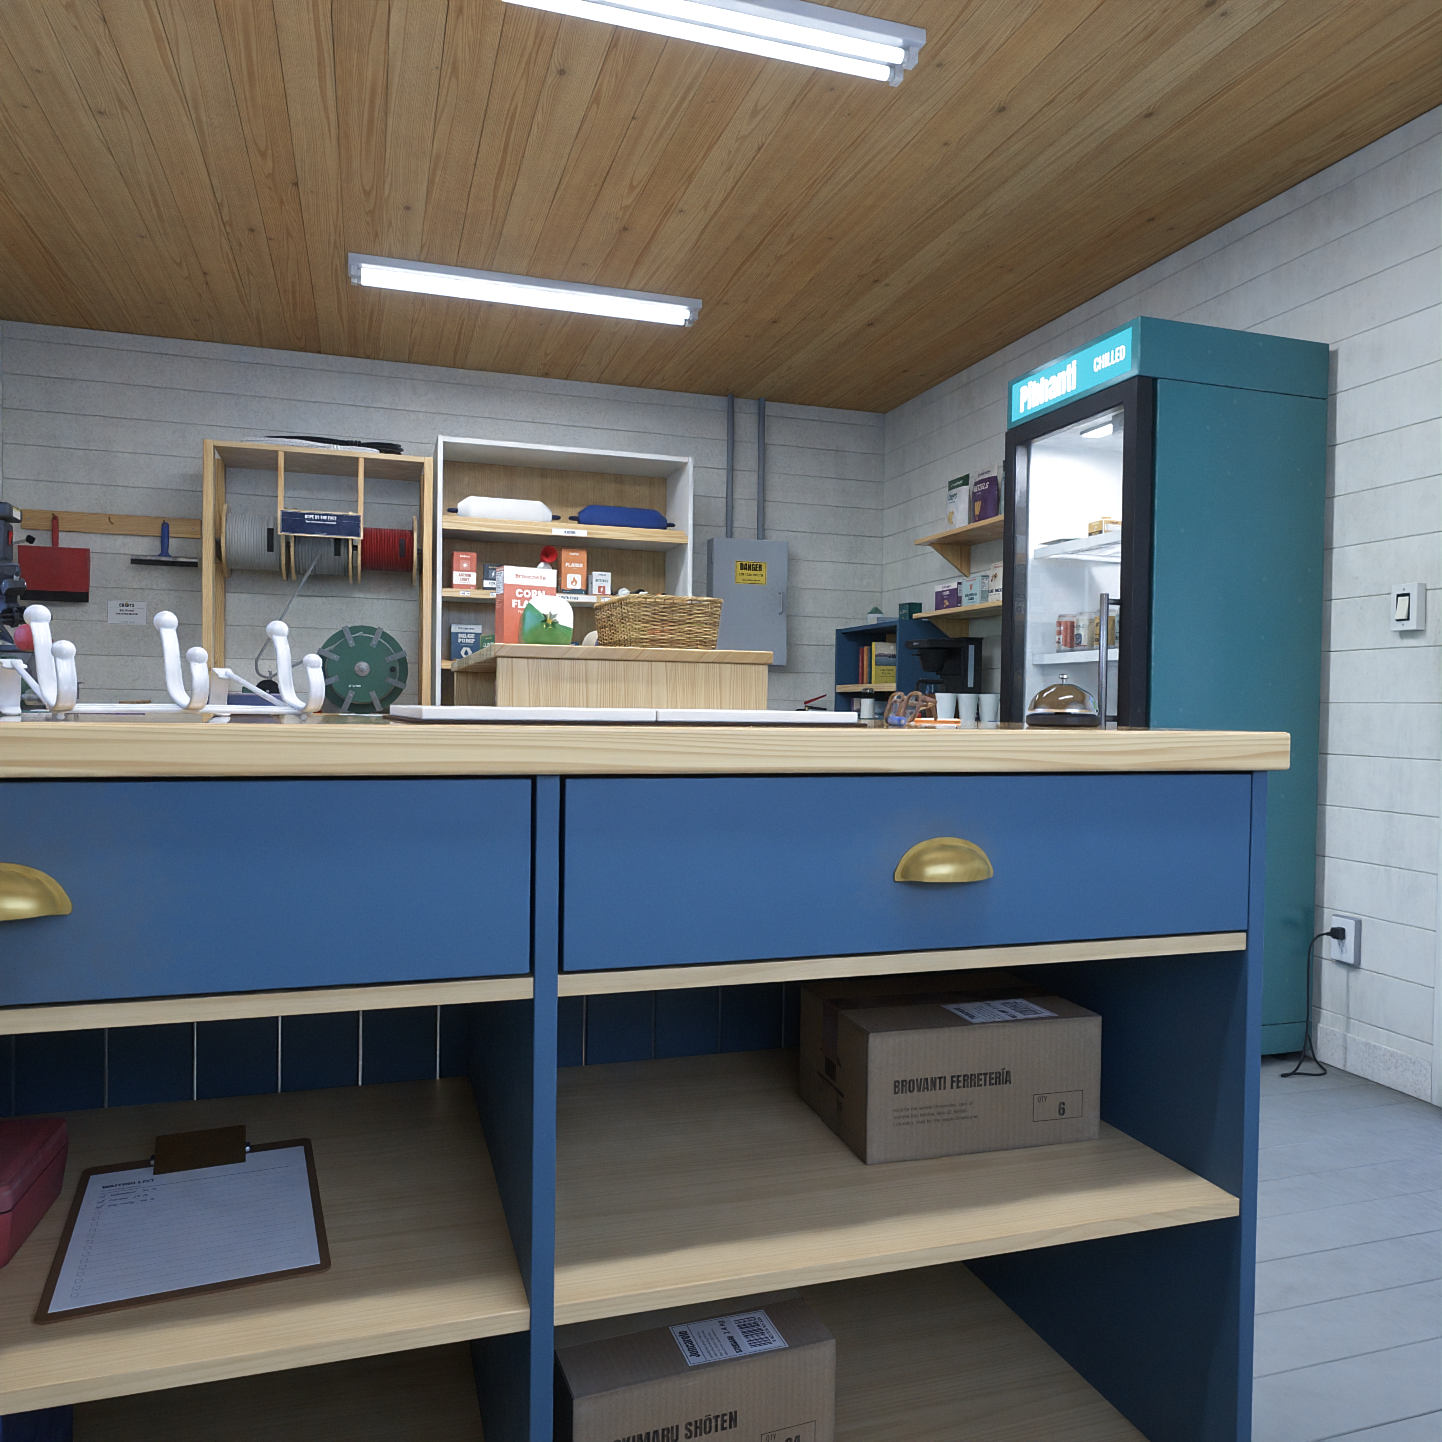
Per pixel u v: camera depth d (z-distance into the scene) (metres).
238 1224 1.044
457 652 4.771
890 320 4.209
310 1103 1.370
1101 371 2.886
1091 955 1.075
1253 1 2.293
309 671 0.953
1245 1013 1.133
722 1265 0.988
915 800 1.007
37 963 0.791
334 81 2.638
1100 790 1.069
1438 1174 2.250
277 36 2.475
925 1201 1.122
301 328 4.396
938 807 1.014
